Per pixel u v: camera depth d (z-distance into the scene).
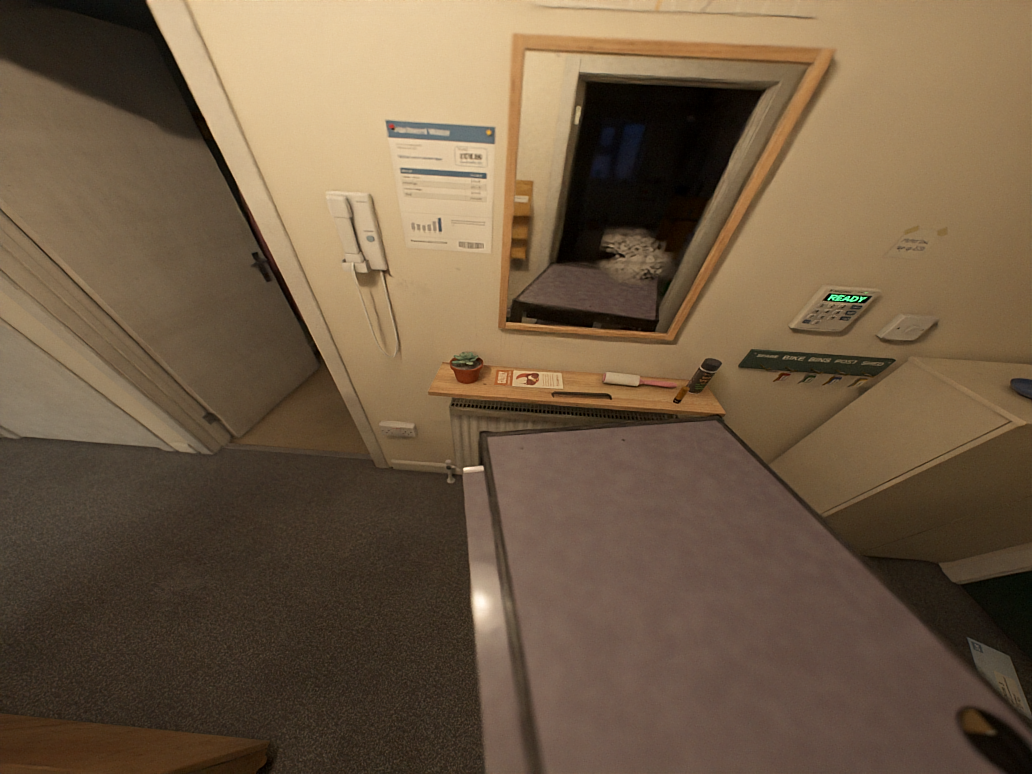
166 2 0.555
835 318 0.900
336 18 0.564
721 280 0.866
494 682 0.459
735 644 0.442
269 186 0.773
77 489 1.595
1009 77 0.560
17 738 0.704
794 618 0.470
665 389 1.086
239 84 0.639
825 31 0.536
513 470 0.663
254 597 1.259
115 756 0.649
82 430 1.734
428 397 1.319
